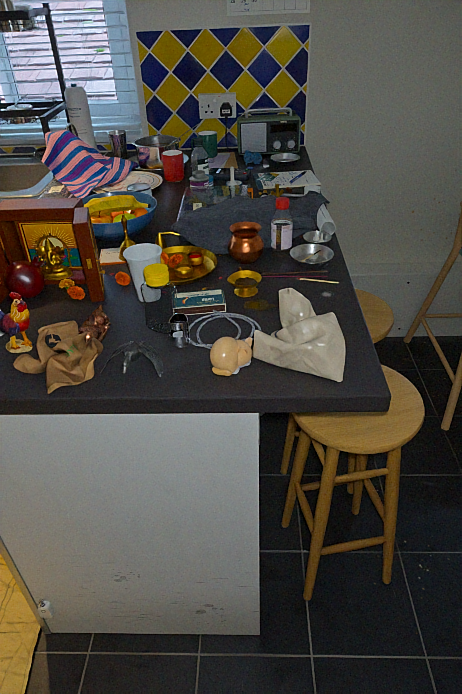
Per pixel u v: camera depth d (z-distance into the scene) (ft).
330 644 4.479
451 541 5.251
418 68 6.287
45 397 2.801
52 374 2.852
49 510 3.529
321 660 4.377
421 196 7.241
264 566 5.098
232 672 4.324
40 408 2.836
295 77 6.360
